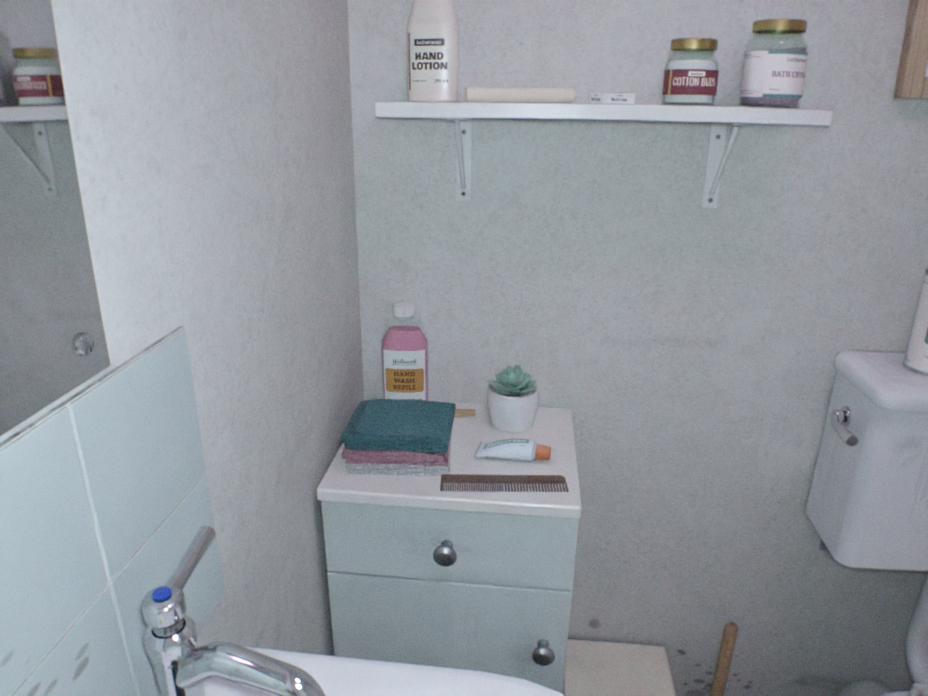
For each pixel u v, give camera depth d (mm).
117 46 441
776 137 973
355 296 1107
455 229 1076
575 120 998
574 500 879
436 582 947
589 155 1013
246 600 704
